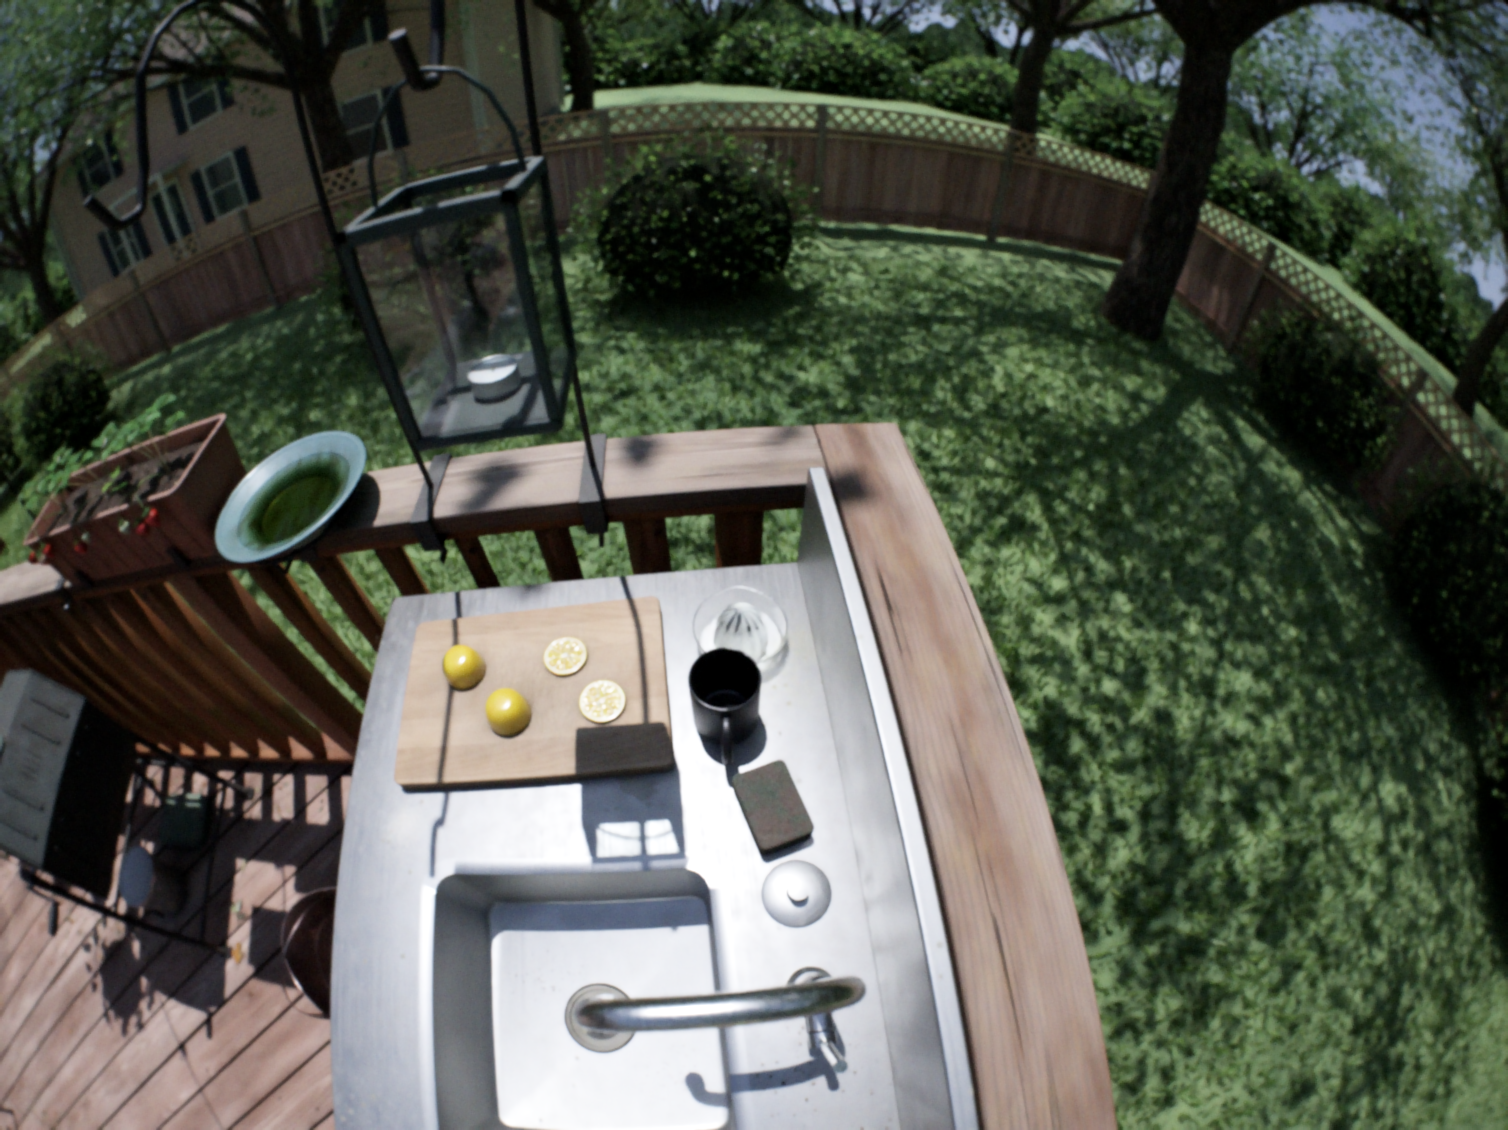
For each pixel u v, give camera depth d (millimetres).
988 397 3817
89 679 1065
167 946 1110
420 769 657
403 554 930
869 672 560
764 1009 277
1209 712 2325
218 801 1450
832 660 694
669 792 675
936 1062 363
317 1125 913
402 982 517
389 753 689
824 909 588
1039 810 544
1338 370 3108
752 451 870
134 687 1094
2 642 835
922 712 616
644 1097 575
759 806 634
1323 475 3666
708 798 671
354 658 1213
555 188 5292
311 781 1533
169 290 4709
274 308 5508
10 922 884
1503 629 1631
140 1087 762
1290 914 1651
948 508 3074
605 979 671
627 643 772
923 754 587
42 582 733
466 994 586
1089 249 6172
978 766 577
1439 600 2189
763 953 564
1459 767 1882
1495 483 1837
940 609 698
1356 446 3223
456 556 2898
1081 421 3668
